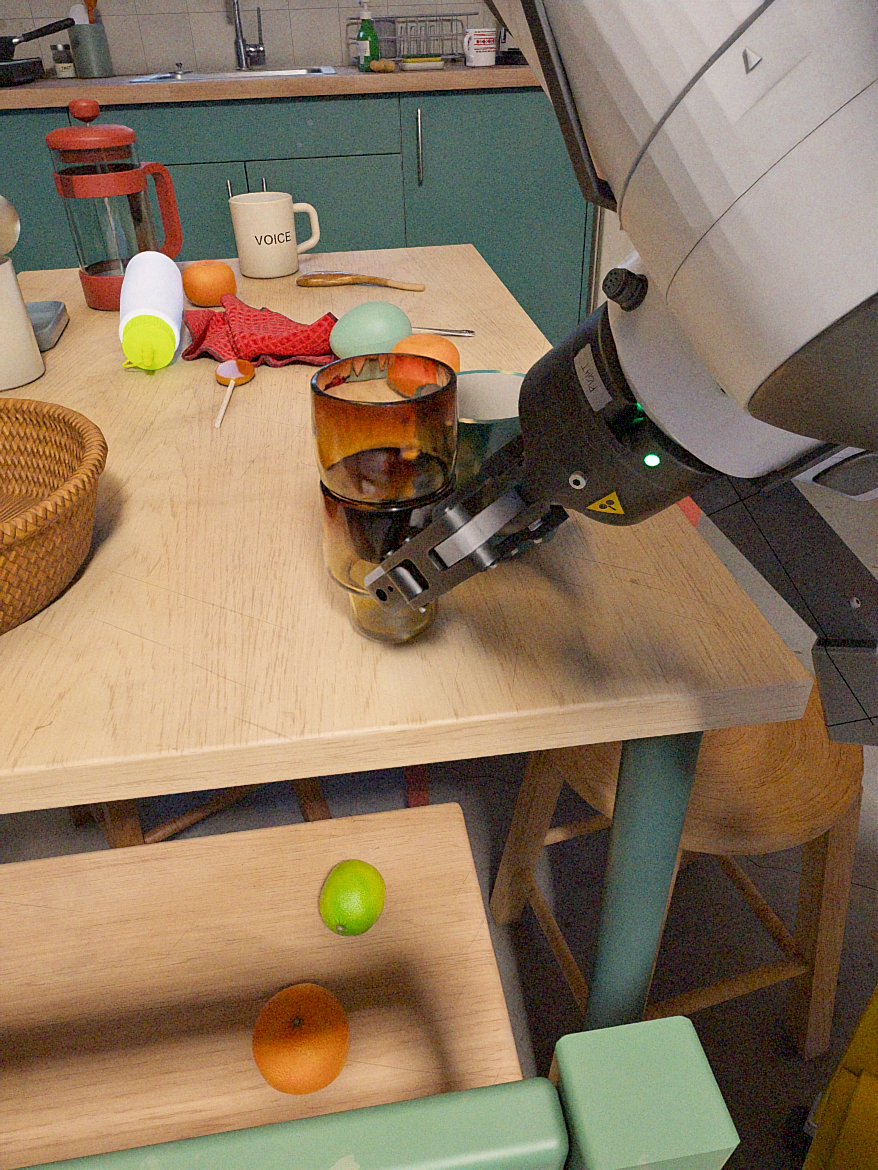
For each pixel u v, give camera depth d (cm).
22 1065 54.3
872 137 11.5
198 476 60.9
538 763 91.7
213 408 71.9
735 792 72.0
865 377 13.3
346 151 221.4
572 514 54.6
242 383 76.0
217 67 254.7
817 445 26.0
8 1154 50.0
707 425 24.8
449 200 231.6
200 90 206.0
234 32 250.4
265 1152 16.6
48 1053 54.9
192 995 57.9
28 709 40.3
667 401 24.9
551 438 29.0
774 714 41.4
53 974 59.5
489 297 98.2
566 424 28.4
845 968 105.0
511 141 225.3
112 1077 53.5
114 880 66.0
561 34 14.8
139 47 249.4
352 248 235.3
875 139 11.5
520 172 229.9
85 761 37.4
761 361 14.2
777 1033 98.6
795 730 78.0
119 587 49.0
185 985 58.5
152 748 37.9
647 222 15.2
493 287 101.8
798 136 12.1
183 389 75.9
